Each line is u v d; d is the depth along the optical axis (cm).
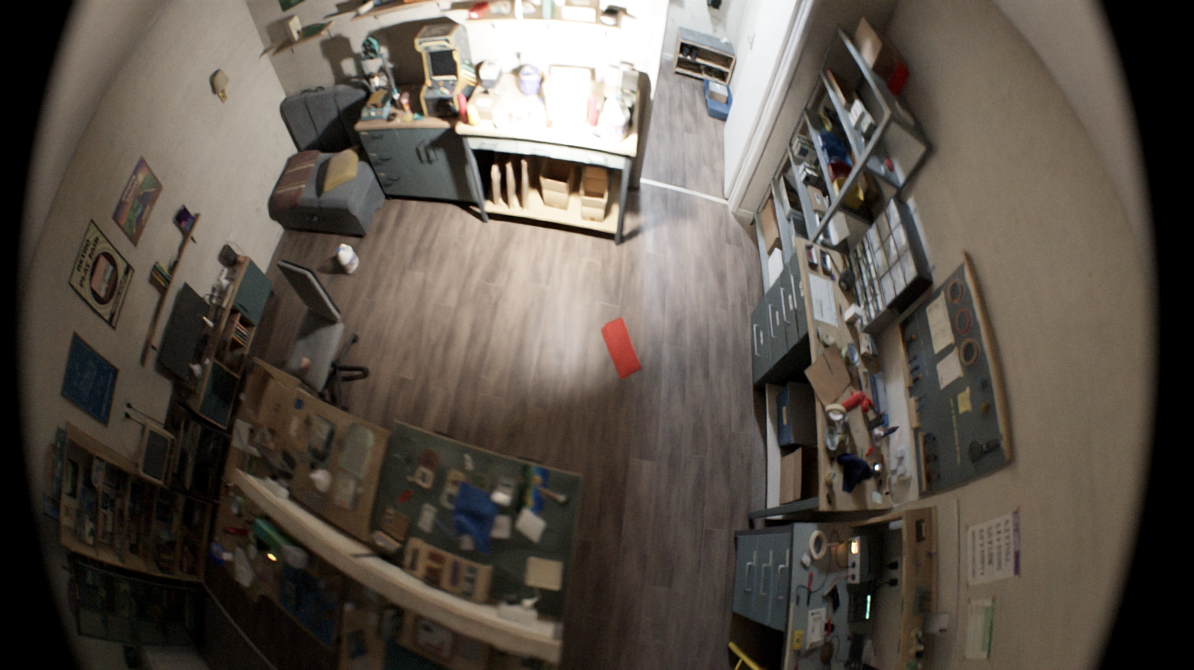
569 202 281.6
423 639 102.5
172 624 95.6
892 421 138.8
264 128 226.9
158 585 82.7
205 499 156.9
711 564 199.0
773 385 226.4
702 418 235.0
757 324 239.0
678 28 365.4
